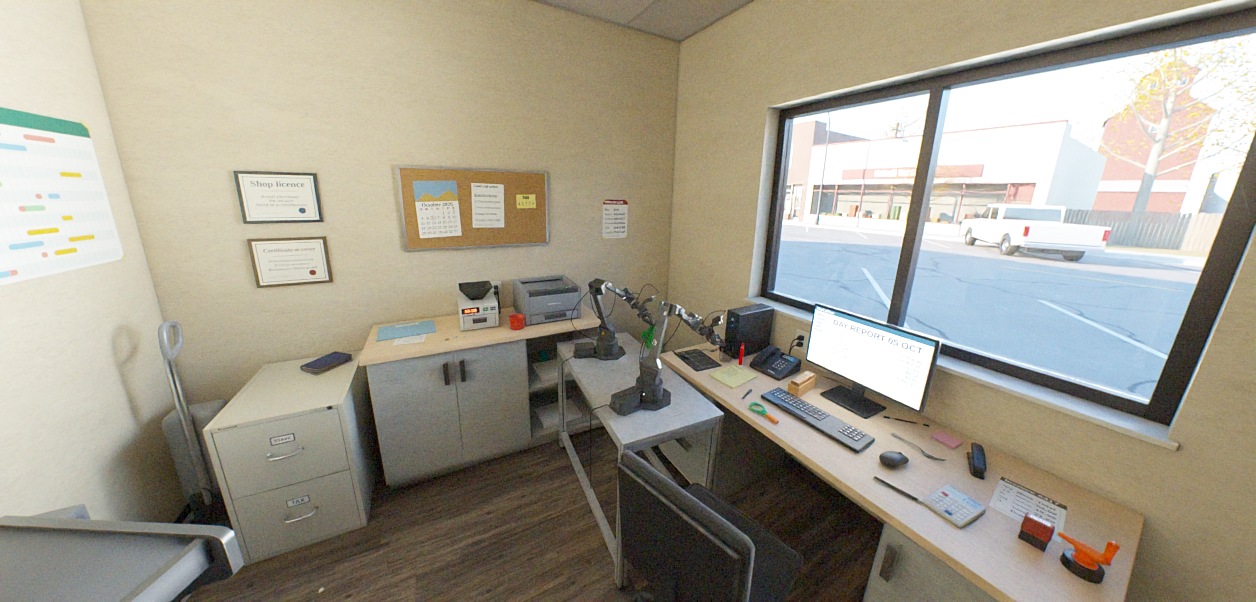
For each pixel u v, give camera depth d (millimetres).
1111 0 962
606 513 1812
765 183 2170
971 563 854
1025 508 1011
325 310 1939
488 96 2121
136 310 1478
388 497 1858
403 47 1866
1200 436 894
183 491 1514
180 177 1558
